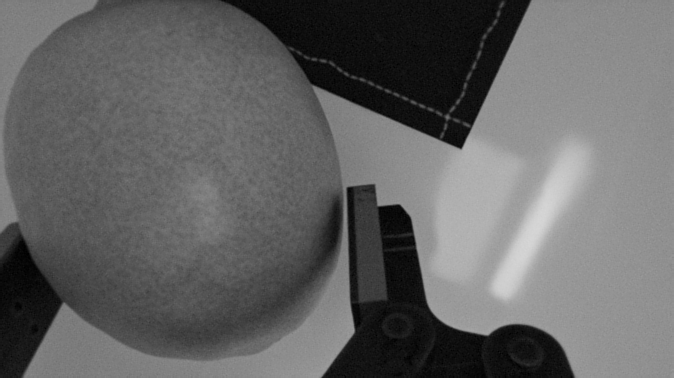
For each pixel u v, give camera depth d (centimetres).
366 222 10.5
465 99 15.3
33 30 16.2
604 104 15.1
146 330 10.4
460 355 8.2
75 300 10.6
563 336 16.1
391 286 9.6
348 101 15.7
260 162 9.9
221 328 10.5
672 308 15.7
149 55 9.5
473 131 15.5
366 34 15.3
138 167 9.2
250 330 10.9
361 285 9.1
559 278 15.8
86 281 9.9
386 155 15.8
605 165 15.3
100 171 9.1
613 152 15.2
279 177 10.1
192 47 9.7
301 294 11.2
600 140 15.2
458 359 8.1
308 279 11.2
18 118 9.9
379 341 8.0
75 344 17.5
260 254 10.0
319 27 15.4
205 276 9.7
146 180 9.2
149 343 10.8
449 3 15.0
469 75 15.2
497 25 14.9
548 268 15.8
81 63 9.5
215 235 9.6
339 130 15.8
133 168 9.2
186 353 11.0
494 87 15.3
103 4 10.8
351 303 8.9
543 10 14.9
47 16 16.1
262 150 10.0
